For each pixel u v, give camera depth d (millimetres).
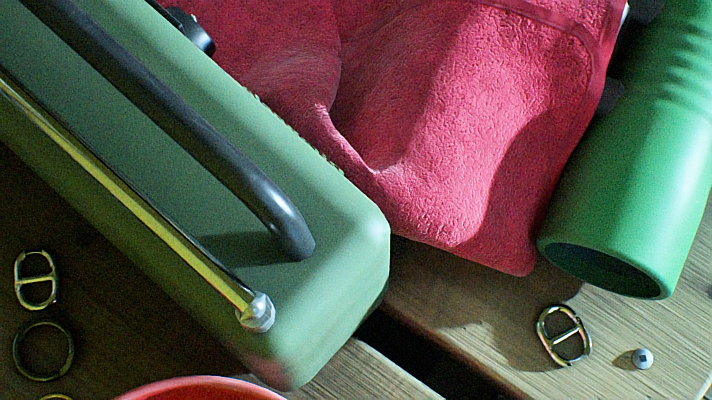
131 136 490
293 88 571
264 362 487
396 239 602
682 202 554
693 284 596
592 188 555
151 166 488
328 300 483
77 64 496
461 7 567
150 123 491
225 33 605
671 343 591
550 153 574
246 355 491
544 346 589
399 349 722
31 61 496
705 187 565
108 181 468
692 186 558
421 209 542
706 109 564
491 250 563
